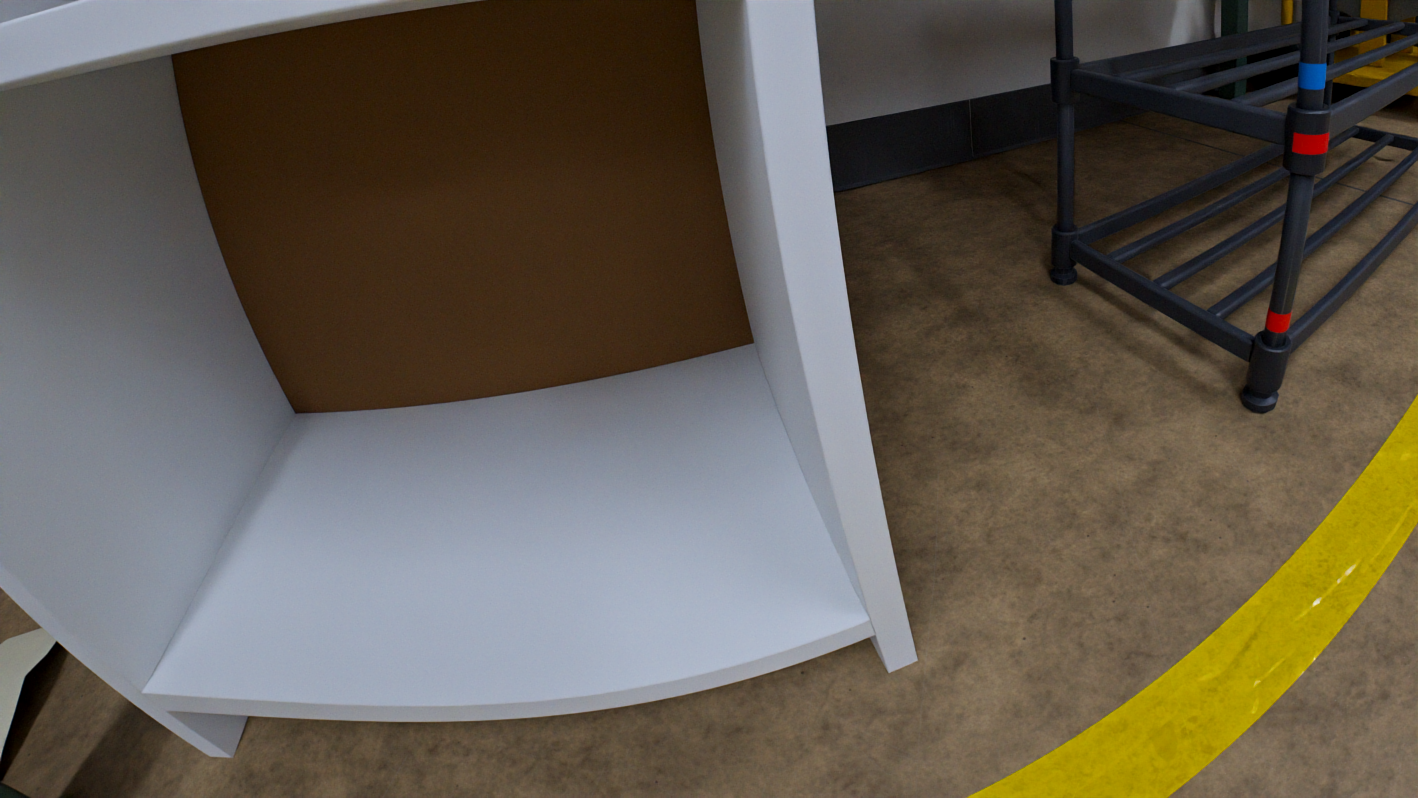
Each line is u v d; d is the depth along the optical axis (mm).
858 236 655
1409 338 352
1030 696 158
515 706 90
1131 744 125
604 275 305
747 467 246
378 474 176
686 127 323
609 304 307
